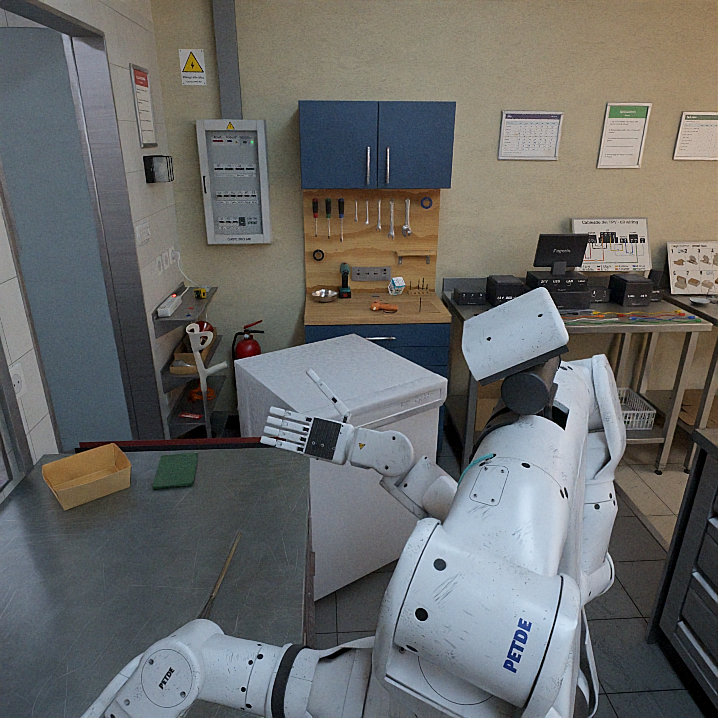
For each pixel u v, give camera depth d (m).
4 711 0.853
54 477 1.396
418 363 2.879
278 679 0.646
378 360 2.287
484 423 3.018
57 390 2.551
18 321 1.436
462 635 0.401
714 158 3.053
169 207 2.870
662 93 2.920
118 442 1.604
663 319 2.737
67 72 2.071
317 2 2.666
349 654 0.673
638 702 1.821
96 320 2.438
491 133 2.942
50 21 1.752
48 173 2.199
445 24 2.736
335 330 2.781
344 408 1.070
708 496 1.689
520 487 0.467
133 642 0.970
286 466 1.488
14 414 1.353
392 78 2.812
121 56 2.221
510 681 0.392
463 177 3.018
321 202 2.983
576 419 0.603
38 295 2.380
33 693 0.880
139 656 0.712
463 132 2.931
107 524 1.264
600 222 3.103
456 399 3.405
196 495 1.367
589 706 0.823
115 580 1.105
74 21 1.787
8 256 1.396
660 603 1.958
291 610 1.036
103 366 2.521
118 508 1.318
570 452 0.541
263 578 1.111
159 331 2.579
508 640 0.392
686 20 2.796
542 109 2.913
